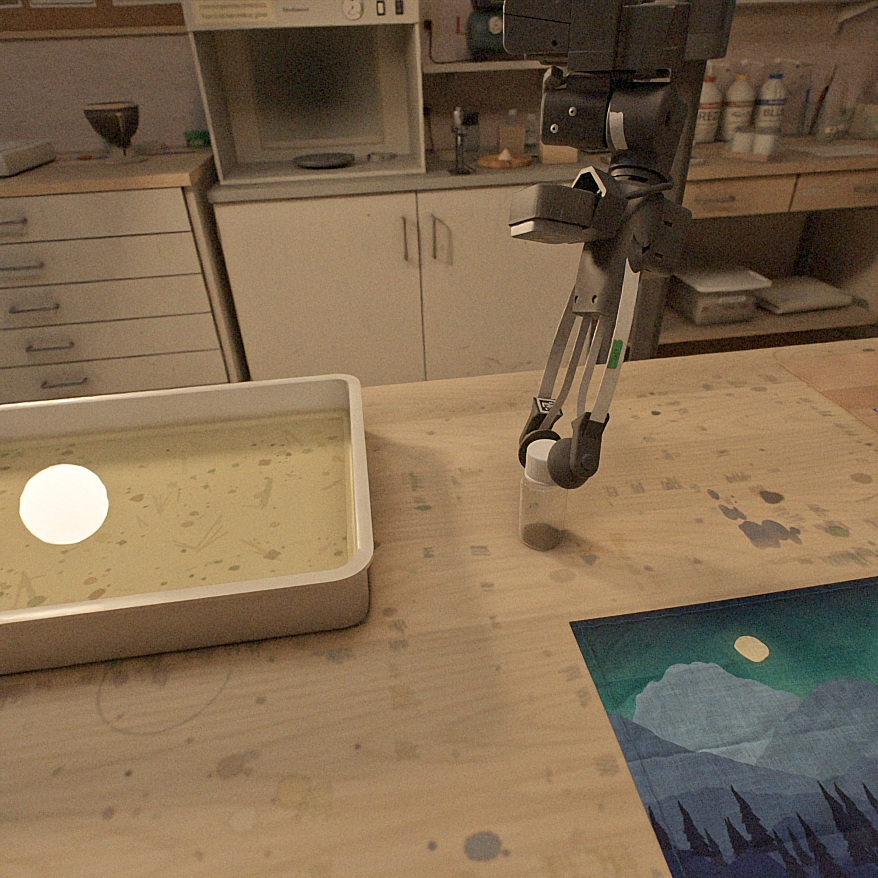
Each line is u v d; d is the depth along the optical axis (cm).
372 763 36.2
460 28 217.2
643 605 45.7
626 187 44.7
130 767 36.5
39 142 188.0
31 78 207.2
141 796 35.1
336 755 36.7
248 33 192.4
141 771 36.3
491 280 201.6
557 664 41.6
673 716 38.0
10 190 160.8
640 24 39.9
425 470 61.4
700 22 71.8
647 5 39.2
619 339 44.2
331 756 36.7
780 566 48.6
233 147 203.9
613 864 31.3
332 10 162.8
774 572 48.1
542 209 41.7
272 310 196.4
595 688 40.0
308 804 34.4
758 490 56.9
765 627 43.5
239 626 42.8
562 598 46.6
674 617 44.6
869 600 45.3
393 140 213.5
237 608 41.8
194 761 36.7
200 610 41.5
